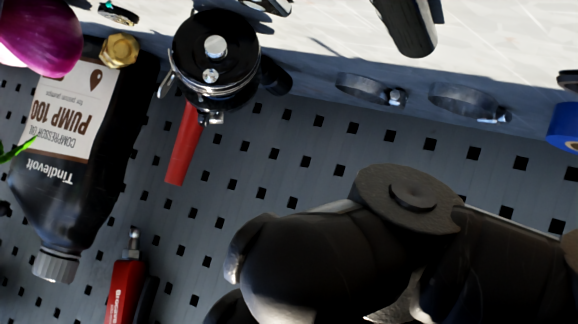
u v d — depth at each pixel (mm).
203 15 444
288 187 681
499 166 564
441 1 313
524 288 93
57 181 705
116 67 685
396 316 99
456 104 493
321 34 436
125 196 814
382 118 637
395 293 93
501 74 400
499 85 425
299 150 684
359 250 88
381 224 92
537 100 432
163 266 753
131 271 746
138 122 730
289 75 574
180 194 763
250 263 87
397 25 292
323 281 84
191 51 438
